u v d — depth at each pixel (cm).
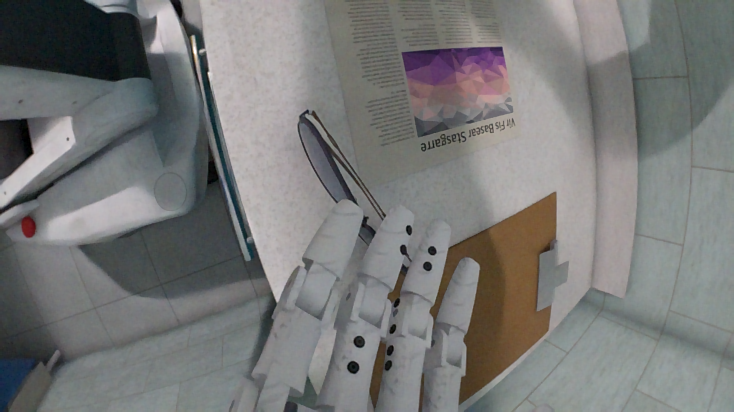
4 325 43.7
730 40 14.8
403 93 24.4
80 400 42.9
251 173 20.1
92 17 23.0
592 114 40.1
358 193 23.8
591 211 42.8
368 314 9.1
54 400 39.4
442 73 25.8
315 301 8.1
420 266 10.9
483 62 27.9
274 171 20.8
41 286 55.1
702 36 19.0
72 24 19.0
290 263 22.0
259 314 80.7
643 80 30.7
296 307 7.6
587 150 39.9
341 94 22.2
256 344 67.2
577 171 38.8
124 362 61.4
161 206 44.9
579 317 47.4
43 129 32.8
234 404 5.3
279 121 20.5
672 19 22.6
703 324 24.5
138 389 51.1
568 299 42.9
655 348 31.2
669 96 27.3
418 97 25.0
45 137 33.2
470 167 28.5
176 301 79.2
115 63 28.6
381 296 9.5
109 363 60.4
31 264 53.0
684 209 28.3
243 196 20.0
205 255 82.5
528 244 34.1
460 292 11.2
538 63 32.2
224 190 29.0
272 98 20.1
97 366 58.3
